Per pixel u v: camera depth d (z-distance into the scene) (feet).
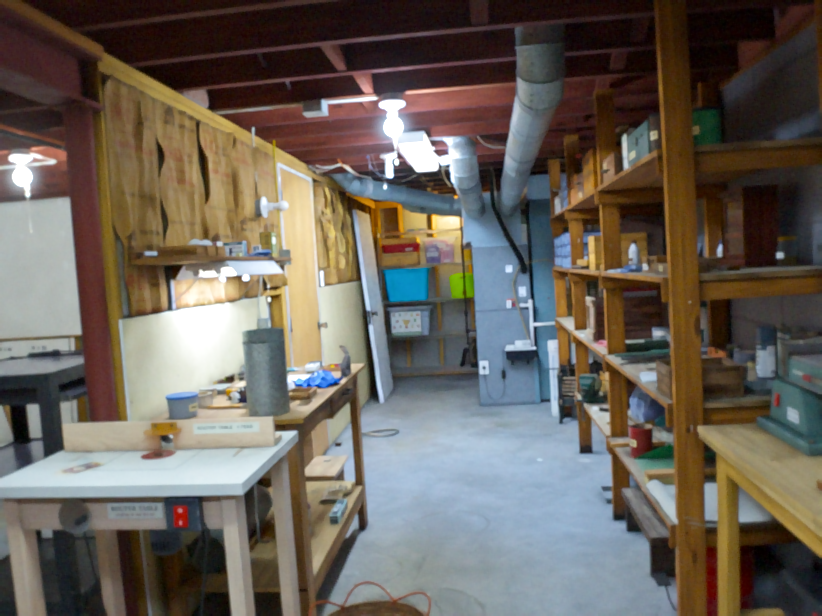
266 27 8.011
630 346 11.406
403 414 20.963
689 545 7.415
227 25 8.056
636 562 9.844
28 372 8.283
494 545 10.816
